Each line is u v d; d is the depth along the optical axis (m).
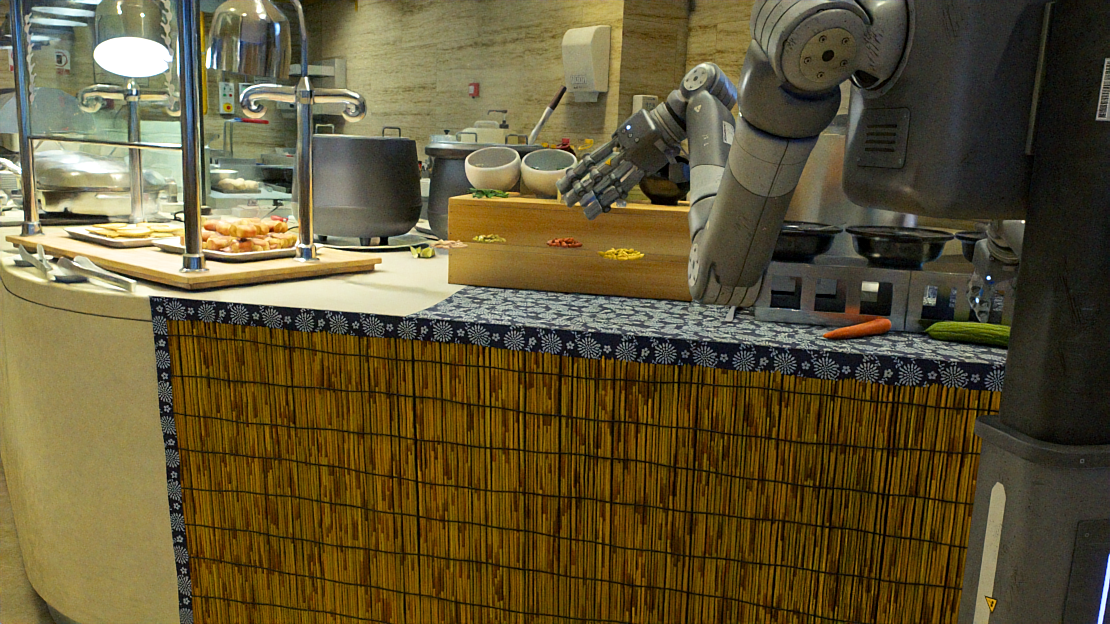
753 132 0.986
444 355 1.667
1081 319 0.813
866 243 1.734
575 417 1.632
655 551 1.636
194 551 1.817
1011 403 0.879
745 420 1.573
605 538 1.653
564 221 1.973
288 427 1.745
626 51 4.898
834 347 1.562
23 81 2.222
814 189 2.003
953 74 0.859
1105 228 0.797
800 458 1.570
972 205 0.888
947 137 0.869
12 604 2.249
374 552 1.741
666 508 1.621
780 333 1.658
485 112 6.110
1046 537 0.837
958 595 1.538
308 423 1.736
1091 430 0.835
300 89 1.979
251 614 1.807
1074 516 0.831
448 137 5.885
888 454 1.540
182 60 1.768
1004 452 0.868
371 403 1.706
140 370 1.810
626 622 1.665
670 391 1.593
